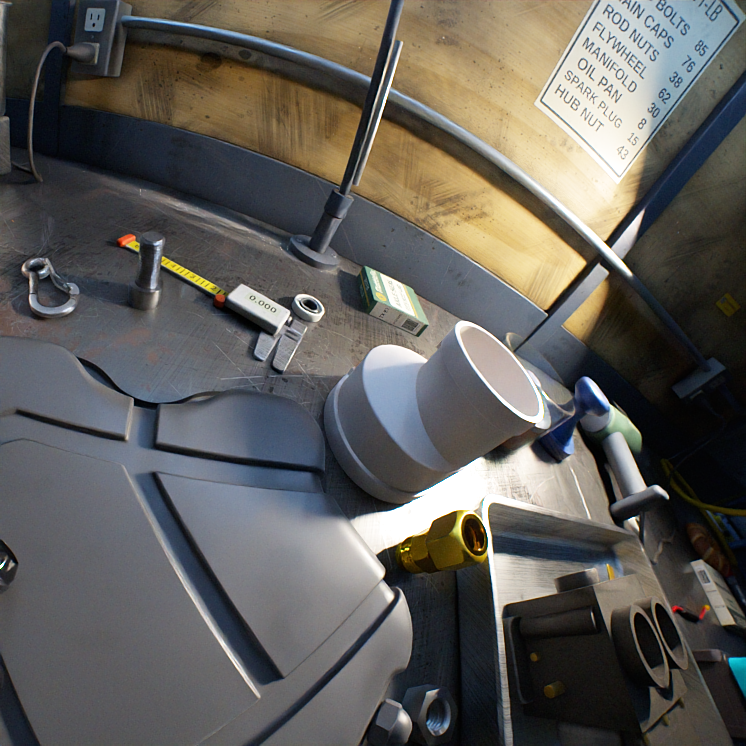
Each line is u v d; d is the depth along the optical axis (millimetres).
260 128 395
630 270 271
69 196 388
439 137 321
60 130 461
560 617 96
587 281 322
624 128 190
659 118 158
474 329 181
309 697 70
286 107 365
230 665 75
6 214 322
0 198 346
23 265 253
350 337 324
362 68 301
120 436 129
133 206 407
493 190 331
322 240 412
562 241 321
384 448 178
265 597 95
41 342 152
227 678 71
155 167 469
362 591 102
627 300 308
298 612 92
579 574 114
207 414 148
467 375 144
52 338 221
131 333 246
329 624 90
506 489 225
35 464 108
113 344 234
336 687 72
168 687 66
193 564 102
